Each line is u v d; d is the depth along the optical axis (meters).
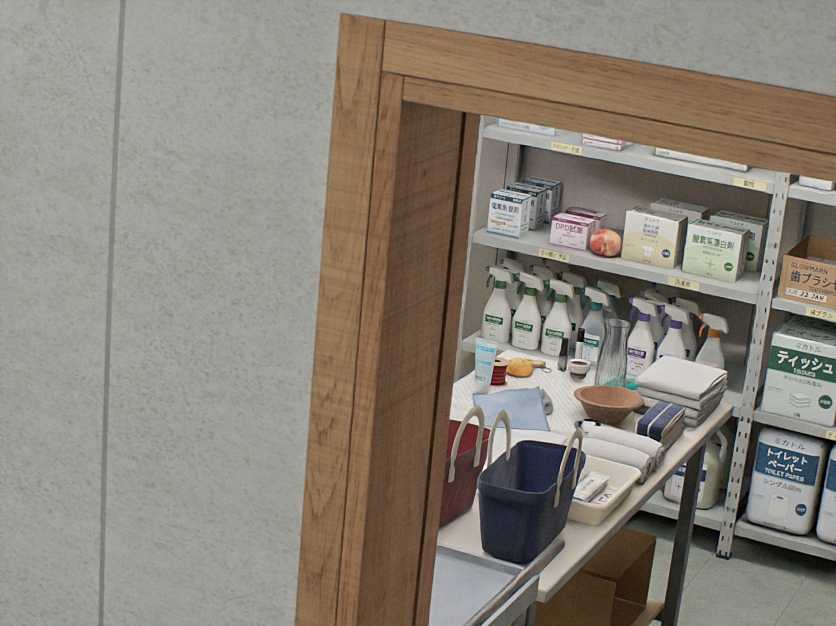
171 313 1.638
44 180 1.669
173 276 1.627
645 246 5.244
